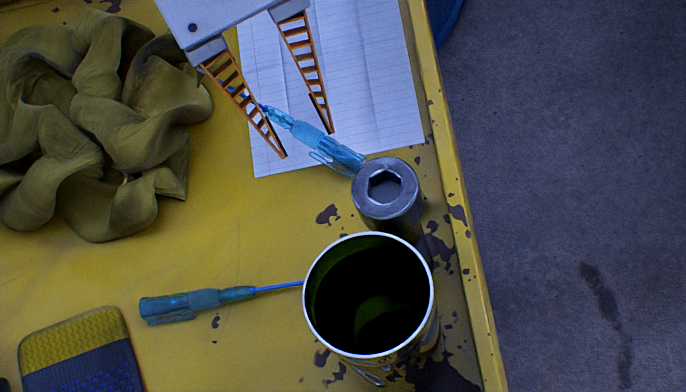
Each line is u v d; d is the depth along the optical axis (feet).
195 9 2.455
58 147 2.731
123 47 2.899
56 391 2.604
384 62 2.794
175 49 2.823
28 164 2.840
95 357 2.618
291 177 2.723
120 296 2.690
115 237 2.735
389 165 2.185
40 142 2.742
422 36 2.719
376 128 2.728
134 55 2.907
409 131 2.708
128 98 2.775
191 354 2.598
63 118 2.735
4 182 2.750
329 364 2.525
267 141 2.654
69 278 2.734
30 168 2.740
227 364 2.572
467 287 2.456
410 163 2.676
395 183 2.217
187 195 2.759
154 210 2.676
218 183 2.755
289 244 2.656
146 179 2.690
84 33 2.750
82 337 2.644
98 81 2.735
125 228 2.709
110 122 2.653
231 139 2.795
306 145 2.747
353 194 2.176
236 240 2.687
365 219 2.186
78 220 2.785
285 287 2.617
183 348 2.608
